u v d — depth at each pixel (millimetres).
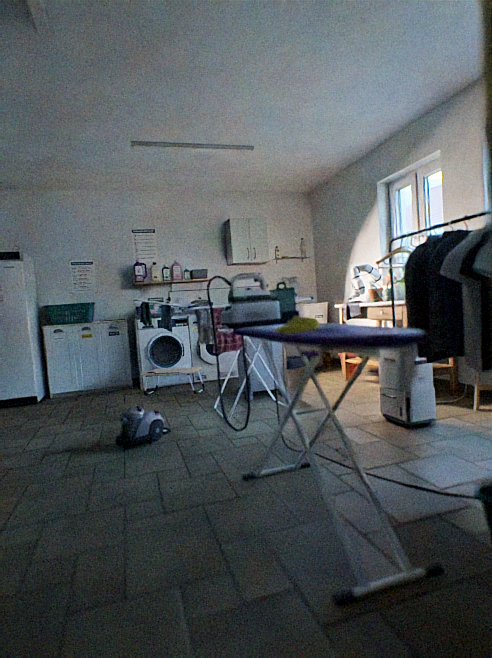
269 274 5962
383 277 4614
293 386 4454
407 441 2520
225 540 1597
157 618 1216
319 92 3220
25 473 2478
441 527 1572
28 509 1995
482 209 3276
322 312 5656
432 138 3712
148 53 2576
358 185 4891
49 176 4616
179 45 2522
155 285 5495
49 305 4750
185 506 1901
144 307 3155
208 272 5699
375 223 4639
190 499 1968
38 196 5047
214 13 2272
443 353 2478
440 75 3106
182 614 1224
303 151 4451
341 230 5351
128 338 5029
